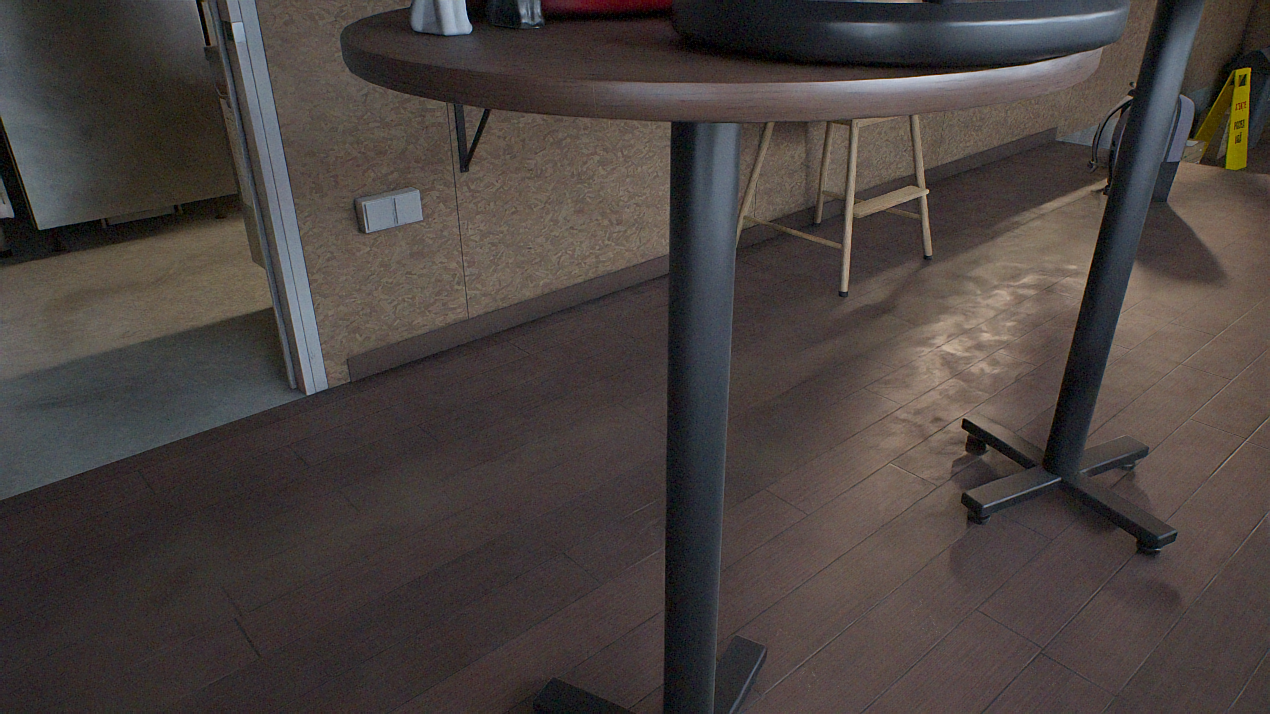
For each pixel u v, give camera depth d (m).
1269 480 1.965
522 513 1.868
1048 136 4.701
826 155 3.319
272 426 2.188
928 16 0.533
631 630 1.565
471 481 1.973
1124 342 2.579
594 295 2.884
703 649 1.138
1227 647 1.529
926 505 1.886
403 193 2.266
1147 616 1.594
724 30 0.597
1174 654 1.514
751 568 1.709
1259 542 1.777
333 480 1.981
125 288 2.986
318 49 2.047
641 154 2.822
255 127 2.012
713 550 1.072
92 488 1.961
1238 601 1.628
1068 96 4.712
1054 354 2.513
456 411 2.248
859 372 2.423
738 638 1.466
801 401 2.283
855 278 3.033
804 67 0.573
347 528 1.827
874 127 3.628
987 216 3.622
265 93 2.002
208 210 3.748
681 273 0.909
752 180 3.093
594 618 1.592
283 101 2.034
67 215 3.211
